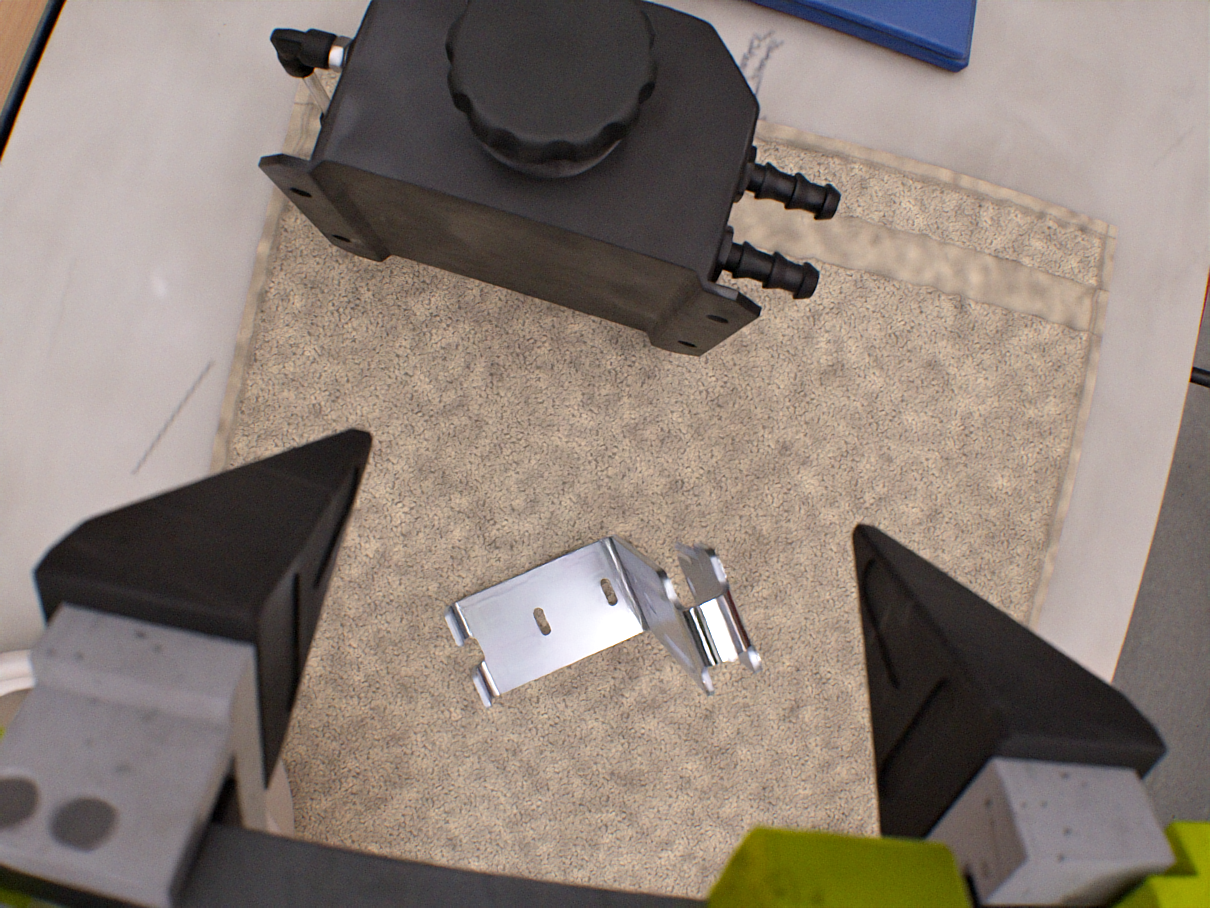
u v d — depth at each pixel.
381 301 0.358
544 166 0.242
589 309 0.349
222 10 0.351
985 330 0.390
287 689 0.112
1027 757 0.097
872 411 0.383
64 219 0.345
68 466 0.347
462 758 0.364
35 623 0.345
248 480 0.116
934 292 0.387
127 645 0.085
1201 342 1.219
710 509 0.375
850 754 0.384
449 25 0.243
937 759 0.108
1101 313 0.398
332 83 0.354
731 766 0.378
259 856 0.078
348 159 0.240
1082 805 0.092
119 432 0.349
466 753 0.364
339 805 0.358
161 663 0.084
